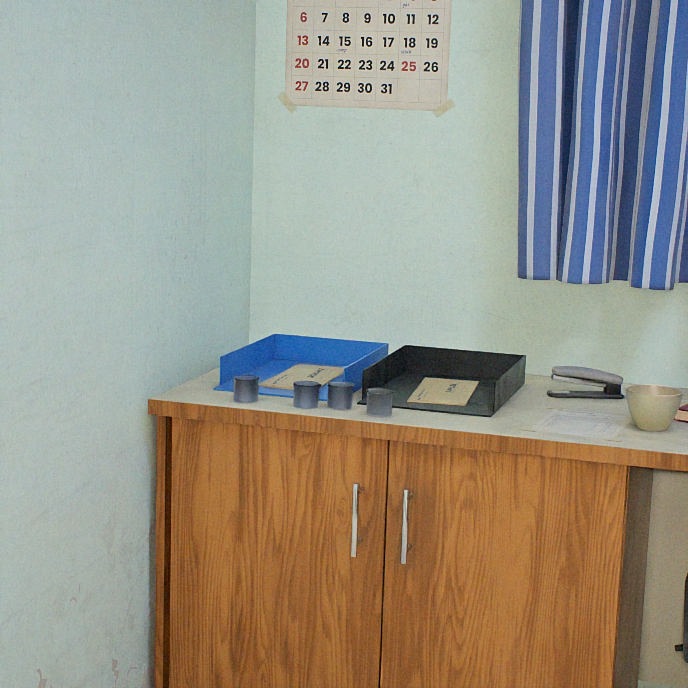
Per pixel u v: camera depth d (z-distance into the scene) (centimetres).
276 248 318.5
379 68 304.8
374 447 260.4
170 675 280.8
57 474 242.9
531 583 255.5
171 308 281.8
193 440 271.1
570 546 252.2
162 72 268.8
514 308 304.5
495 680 260.5
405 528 256.4
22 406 229.7
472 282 306.3
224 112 299.0
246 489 269.4
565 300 300.9
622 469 247.3
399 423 256.5
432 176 305.2
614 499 248.5
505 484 254.0
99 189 248.6
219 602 275.0
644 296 295.8
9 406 225.9
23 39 220.6
